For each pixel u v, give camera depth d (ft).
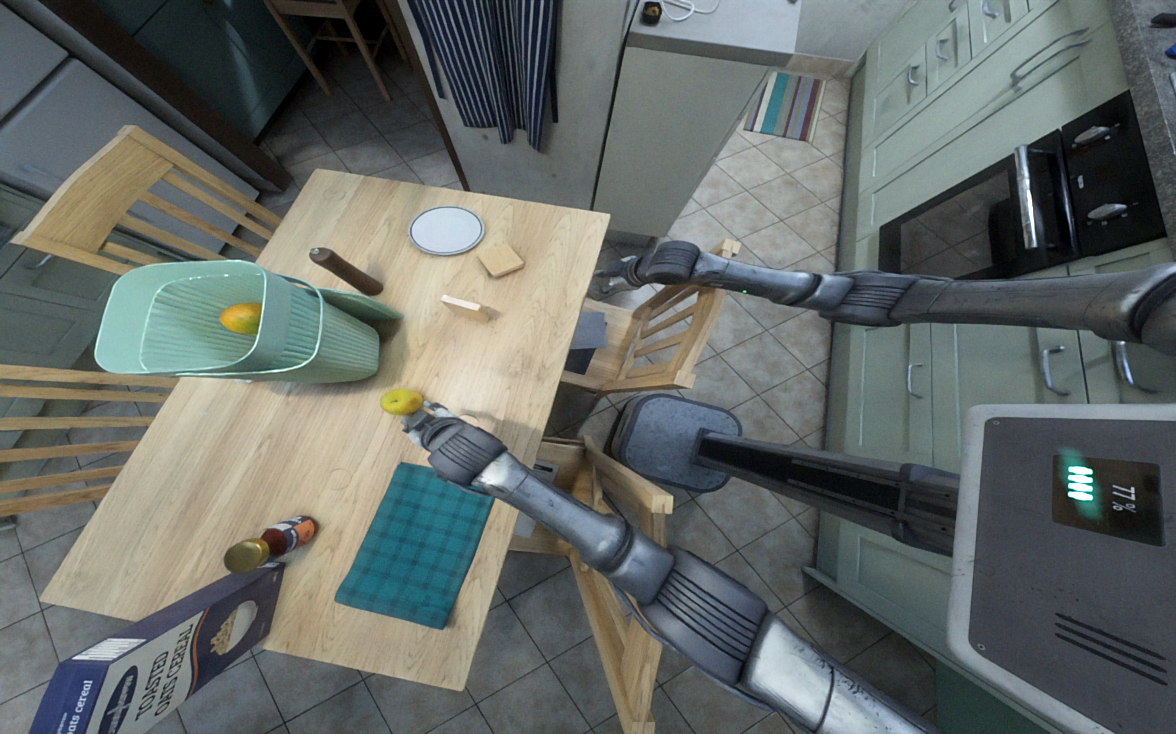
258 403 2.086
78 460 4.252
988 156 3.360
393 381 2.137
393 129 5.863
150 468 1.971
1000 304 0.974
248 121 5.296
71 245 1.935
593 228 2.482
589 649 3.758
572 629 3.809
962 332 3.115
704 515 4.165
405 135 5.830
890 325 1.370
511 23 2.399
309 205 2.508
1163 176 2.147
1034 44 3.255
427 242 2.397
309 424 2.054
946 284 1.133
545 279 2.357
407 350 2.196
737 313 4.950
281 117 5.909
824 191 5.603
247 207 2.682
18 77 2.978
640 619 0.923
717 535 4.103
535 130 3.122
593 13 2.283
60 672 1.099
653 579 0.898
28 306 3.636
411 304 2.290
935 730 0.604
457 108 3.216
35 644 3.704
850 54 6.035
